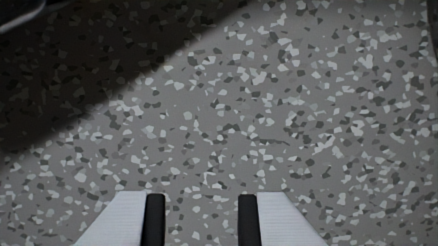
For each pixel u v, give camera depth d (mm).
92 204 387
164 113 367
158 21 347
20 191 382
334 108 370
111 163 377
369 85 366
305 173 385
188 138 373
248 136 374
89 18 345
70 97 361
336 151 380
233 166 381
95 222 119
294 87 364
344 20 351
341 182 388
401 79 365
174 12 346
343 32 354
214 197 388
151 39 351
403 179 389
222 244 401
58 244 396
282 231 118
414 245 407
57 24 346
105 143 373
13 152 372
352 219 398
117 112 366
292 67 360
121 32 349
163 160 378
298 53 357
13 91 359
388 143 380
